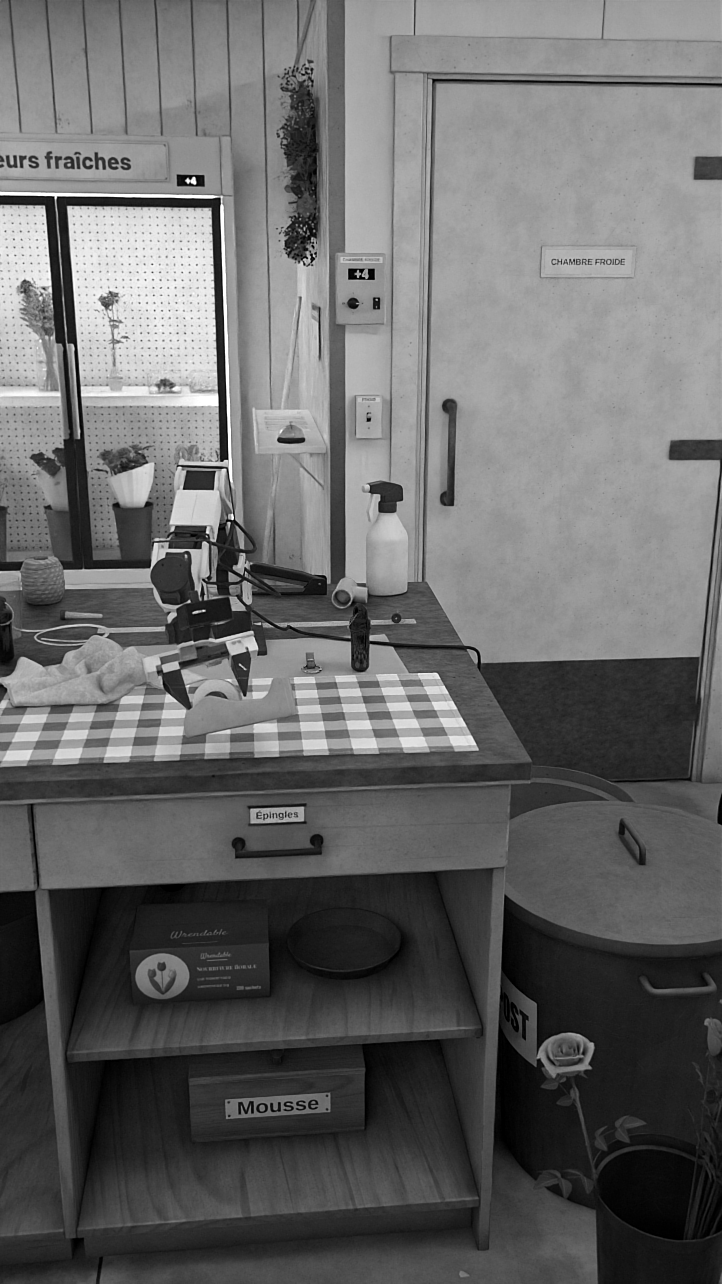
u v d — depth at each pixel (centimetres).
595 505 339.2
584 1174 201.0
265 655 205.5
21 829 161.1
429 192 308.5
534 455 332.8
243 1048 180.4
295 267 500.9
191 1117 201.1
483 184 309.2
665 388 330.8
